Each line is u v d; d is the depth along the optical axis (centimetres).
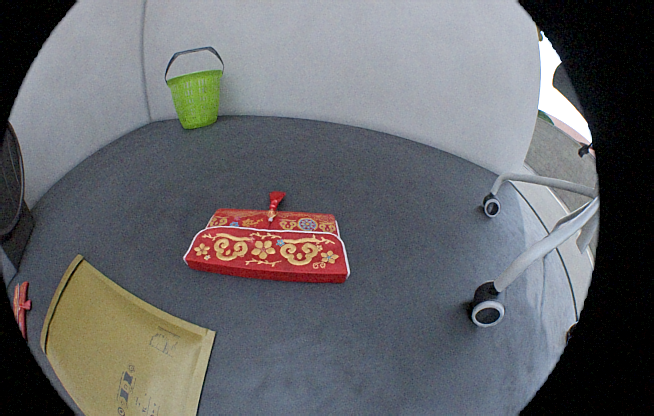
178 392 8.5
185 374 10.3
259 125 73.1
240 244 21.9
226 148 51.9
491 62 30.5
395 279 20.6
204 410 8.1
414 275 20.8
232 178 38.0
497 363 7.1
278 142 55.8
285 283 20.4
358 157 49.5
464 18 23.4
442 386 8.7
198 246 21.1
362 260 23.1
